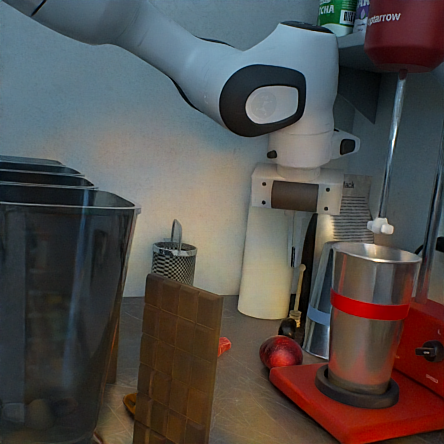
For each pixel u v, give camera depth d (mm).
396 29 561
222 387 689
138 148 988
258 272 970
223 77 645
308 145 715
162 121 997
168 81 988
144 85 972
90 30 542
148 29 667
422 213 972
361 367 614
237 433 584
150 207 1016
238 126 657
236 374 732
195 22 989
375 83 1082
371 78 1077
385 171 618
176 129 1010
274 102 651
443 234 919
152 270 946
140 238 1018
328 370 654
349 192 1007
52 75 908
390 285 591
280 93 648
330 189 753
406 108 1019
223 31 1013
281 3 1050
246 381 714
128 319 900
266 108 650
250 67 637
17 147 906
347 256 604
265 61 648
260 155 1088
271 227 954
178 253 901
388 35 566
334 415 583
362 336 607
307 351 837
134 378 687
